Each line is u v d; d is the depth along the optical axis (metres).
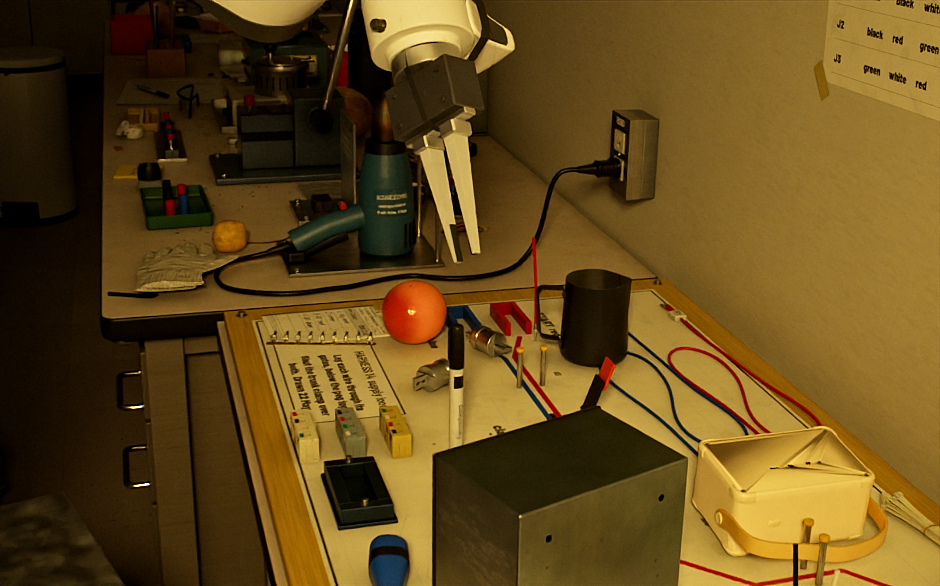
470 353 1.476
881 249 1.290
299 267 1.797
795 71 1.430
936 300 1.206
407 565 1.010
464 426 1.297
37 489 2.804
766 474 1.082
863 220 1.318
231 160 2.312
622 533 0.900
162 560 1.782
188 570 1.799
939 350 1.207
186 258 1.758
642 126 1.797
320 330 1.524
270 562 1.082
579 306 1.427
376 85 2.627
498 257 1.887
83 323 3.730
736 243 1.601
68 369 3.418
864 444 1.292
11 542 1.205
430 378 1.361
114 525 2.676
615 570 0.907
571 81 2.145
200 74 3.134
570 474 0.891
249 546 1.877
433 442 1.261
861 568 1.069
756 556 1.082
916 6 1.201
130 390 3.310
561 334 1.463
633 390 1.396
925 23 1.189
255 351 1.458
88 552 1.195
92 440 3.036
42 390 3.287
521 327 1.556
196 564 1.800
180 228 1.961
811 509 1.078
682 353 1.500
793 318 1.475
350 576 1.030
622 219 1.967
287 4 1.061
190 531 1.781
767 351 1.542
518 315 1.564
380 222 1.824
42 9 6.580
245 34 1.093
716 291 1.666
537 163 2.352
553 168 2.267
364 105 2.487
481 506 0.870
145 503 2.769
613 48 1.953
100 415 3.165
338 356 1.453
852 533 1.104
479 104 1.049
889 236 1.275
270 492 1.154
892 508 1.154
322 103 2.225
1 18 6.530
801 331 1.459
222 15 1.082
